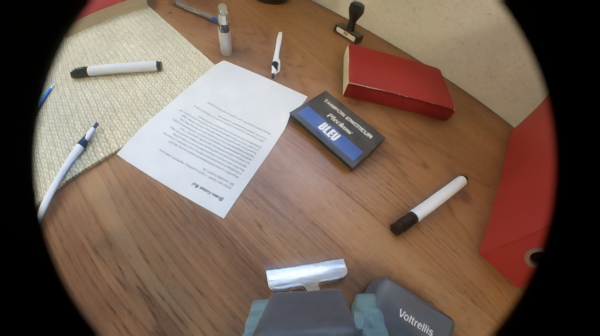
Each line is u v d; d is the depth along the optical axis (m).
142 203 0.221
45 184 0.206
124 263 0.190
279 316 0.072
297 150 0.283
